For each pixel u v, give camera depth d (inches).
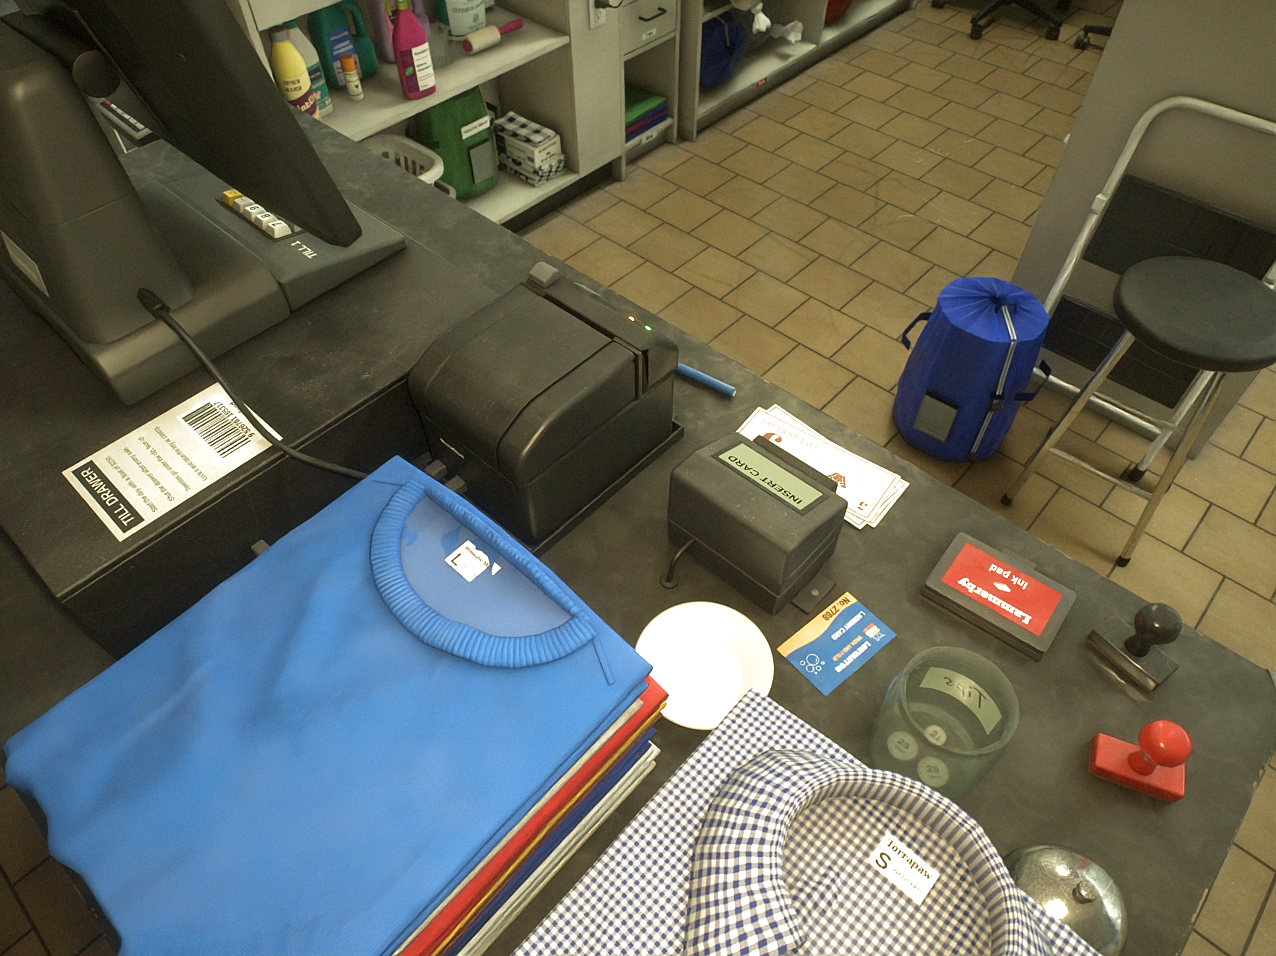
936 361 79.95
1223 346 62.13
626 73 126.30
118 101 28.01
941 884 17.45
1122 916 20.60
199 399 28.42
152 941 16.43
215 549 26.97
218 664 20.21
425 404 28.26
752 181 121.23
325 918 16.76
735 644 26.76
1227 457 87.17
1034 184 119.91
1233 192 70.59
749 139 128.66
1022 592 27.59
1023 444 88.67
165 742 19.03
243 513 27.06
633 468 31.29
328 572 21.42
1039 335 75.93
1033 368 81.40
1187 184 72.64
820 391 94.03
